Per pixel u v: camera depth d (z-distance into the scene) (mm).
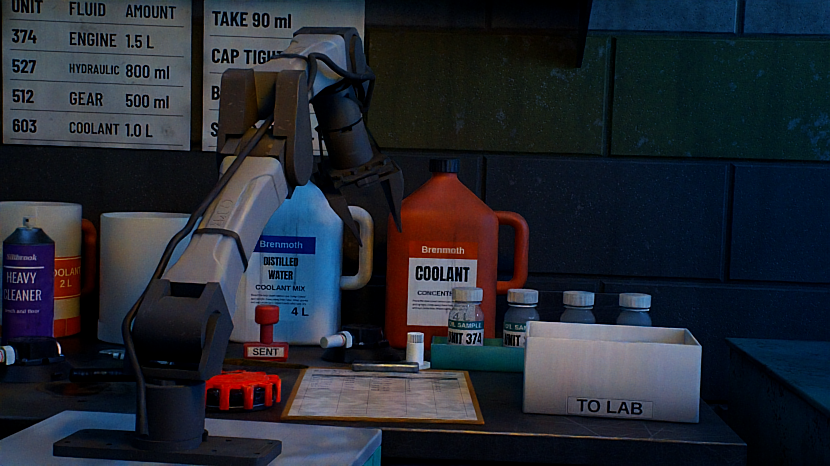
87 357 1703
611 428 1358
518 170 1998
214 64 1994
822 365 1646
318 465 1120
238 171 1288
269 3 1984
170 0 1989
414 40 1987
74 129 2009
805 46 1970
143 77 1999
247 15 1987
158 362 1612
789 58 1972
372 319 1987
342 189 2010
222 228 1222
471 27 1985
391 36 1988
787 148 1983
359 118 1576
